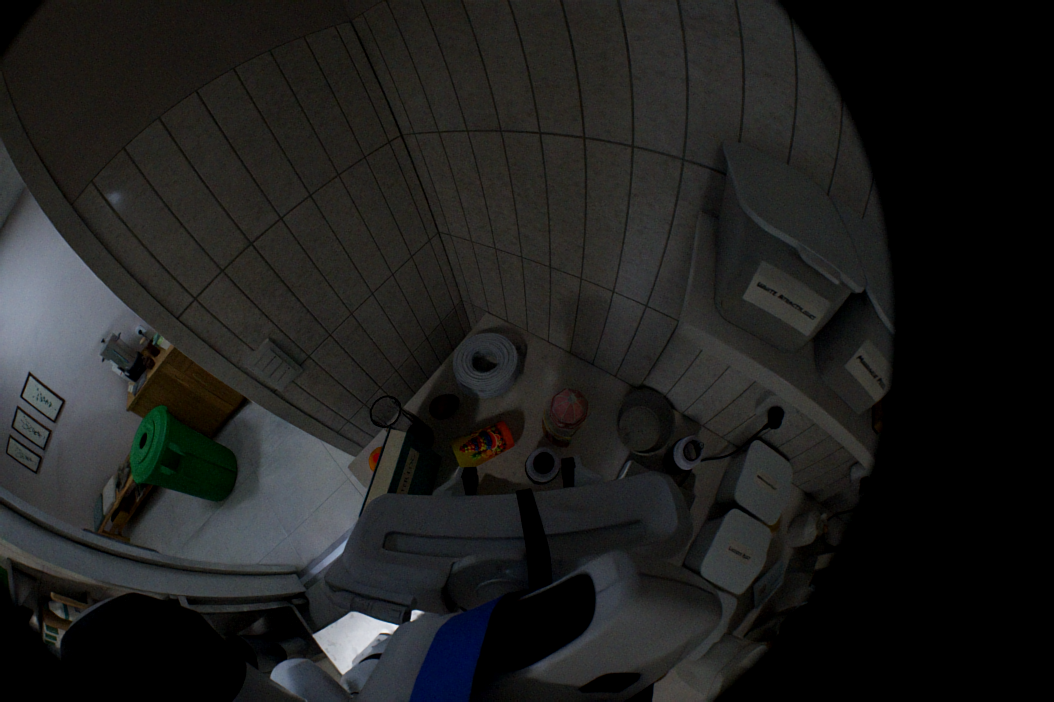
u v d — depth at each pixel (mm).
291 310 544
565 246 461
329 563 1234
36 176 128
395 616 91
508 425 631
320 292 573
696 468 372
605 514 107
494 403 678
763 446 238
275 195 432
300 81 361
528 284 620
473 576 99
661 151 221
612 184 309
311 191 472
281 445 1857
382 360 784
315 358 630
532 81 277
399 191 598
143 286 332
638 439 479
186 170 315
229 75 284
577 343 628
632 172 273
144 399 1548
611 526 98
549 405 621
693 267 194
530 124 334
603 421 543
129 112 209
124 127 215
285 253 489
